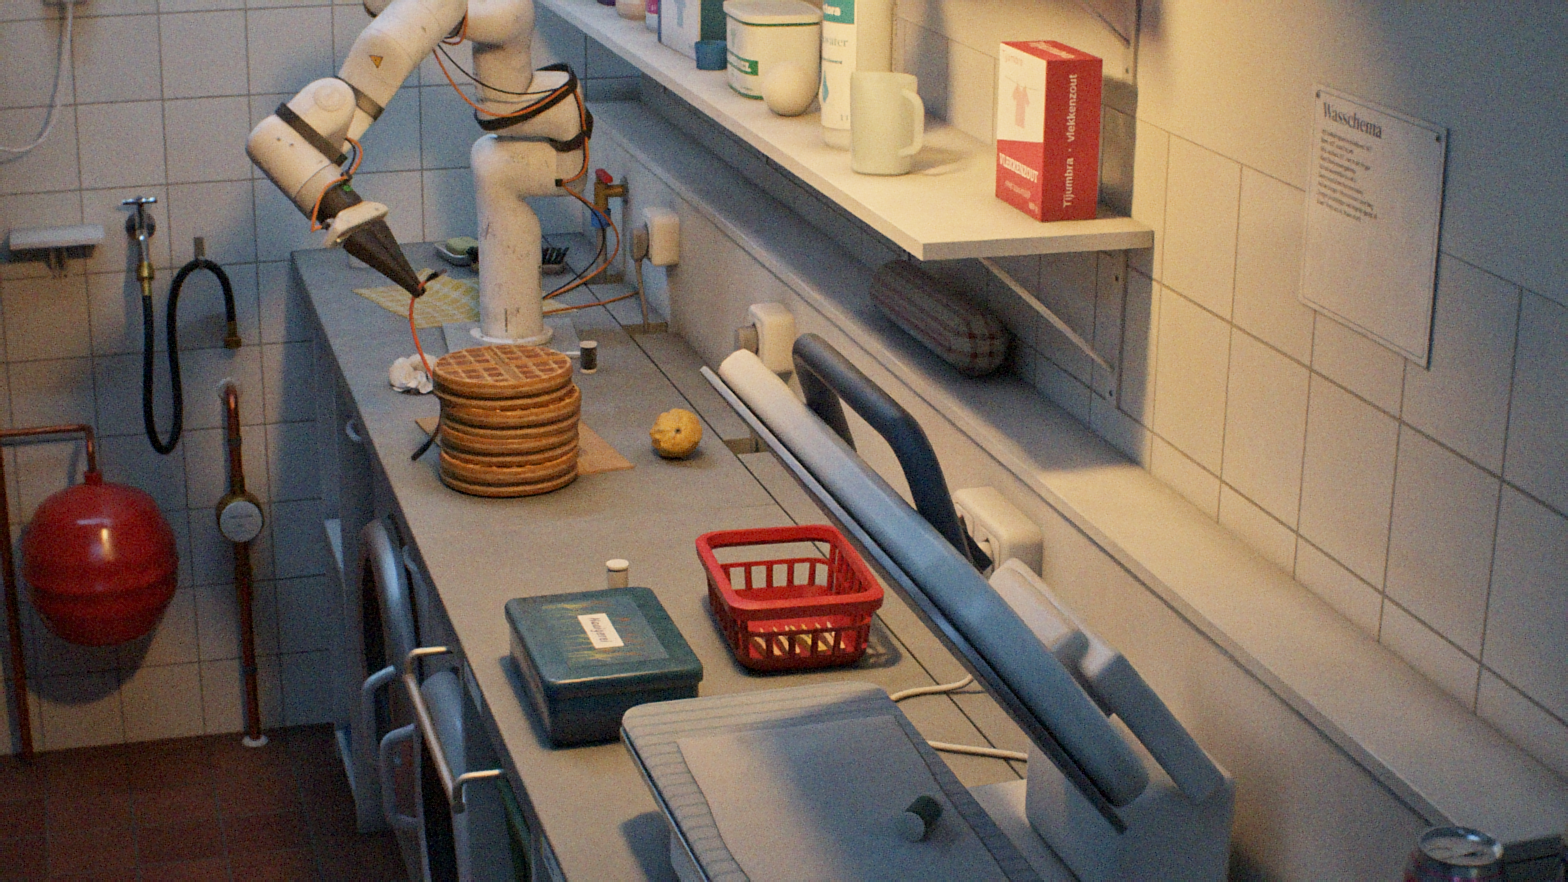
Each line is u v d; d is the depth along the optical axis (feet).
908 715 7.831
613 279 13.365
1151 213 7.613
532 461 9.763
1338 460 6.584
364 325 12.264
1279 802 6.293
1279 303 6.842
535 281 11.806
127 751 14.292
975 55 8.961
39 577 13.123
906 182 8.211
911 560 5.286
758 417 6.362
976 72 8.966
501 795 8.667
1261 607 6.660
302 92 9.999
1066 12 8.119
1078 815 6.310
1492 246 5.760
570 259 13.651
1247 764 6.460
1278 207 6.799
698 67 10.401
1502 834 5.349
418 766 10.705
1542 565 5.658
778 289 10.427
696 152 12.648
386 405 10.964
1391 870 5.745
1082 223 7.658
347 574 12.890
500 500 9.758
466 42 13.763
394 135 13.799
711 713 6.995
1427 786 5.586
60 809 13.530
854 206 7.973
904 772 6.628
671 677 7.579
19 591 13.919
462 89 13.839
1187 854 6.217
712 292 11.504
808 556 9.206
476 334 11.894
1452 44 5.849
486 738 8.952
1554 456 5.576
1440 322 6.019
